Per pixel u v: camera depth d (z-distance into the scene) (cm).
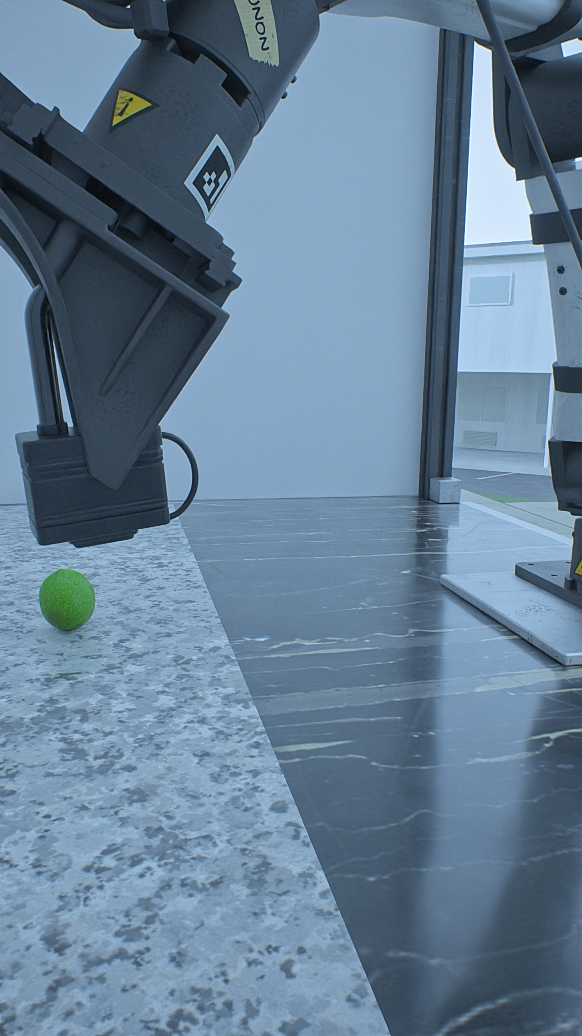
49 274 26.1
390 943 26.1
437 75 111.6
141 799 34.5
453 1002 23.6
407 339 118.6
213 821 32.9
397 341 118.3
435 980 24.5
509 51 45.2
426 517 105.0
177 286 27.0
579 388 55.2
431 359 117.1
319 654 53.2
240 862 30.1
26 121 24.5
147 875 29.2
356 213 113.0
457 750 39.8
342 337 116.2
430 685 48.1
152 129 27.2
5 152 24.6
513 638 57.0
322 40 107.1
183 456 114.5
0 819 32.7
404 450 122.1
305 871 29.7
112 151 27.1
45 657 51.4
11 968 24.5
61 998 23.3
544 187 50.1
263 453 117.1
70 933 26.1
